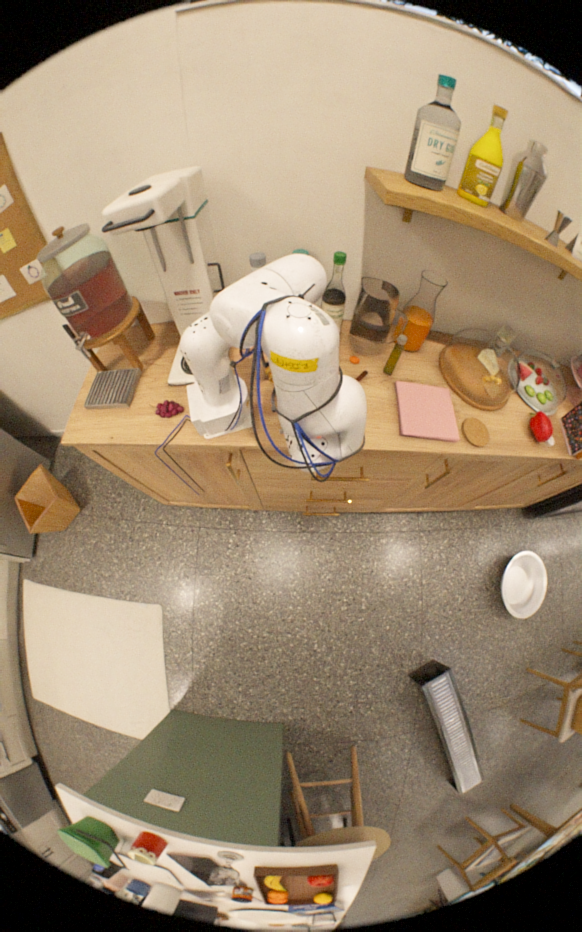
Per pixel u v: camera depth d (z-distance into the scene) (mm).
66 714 931
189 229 436
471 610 1279
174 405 679
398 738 1004
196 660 1187
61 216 399
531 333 755
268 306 256
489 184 285
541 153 164
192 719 994
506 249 499
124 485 1529
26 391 1123
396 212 489
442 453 678
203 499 1292
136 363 720
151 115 228
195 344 442
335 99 236
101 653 1141
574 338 701
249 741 865
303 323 248
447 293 695
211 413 614
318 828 706
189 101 218
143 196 274
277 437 678
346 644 1238
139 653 1167
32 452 1345
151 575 1345
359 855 203
